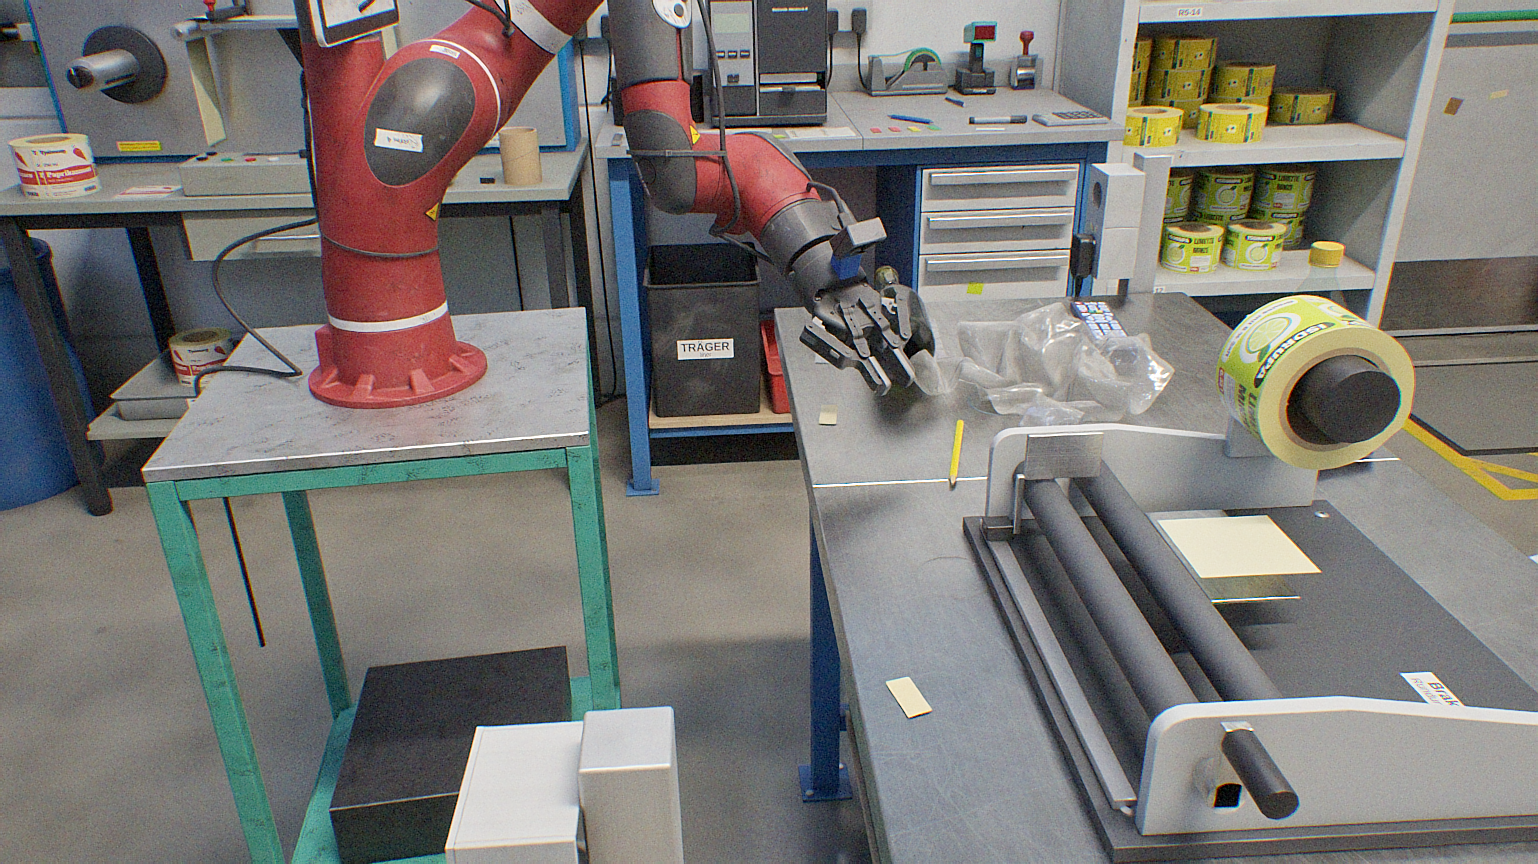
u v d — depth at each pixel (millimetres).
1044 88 3095
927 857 678
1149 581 832
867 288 1214
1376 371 825
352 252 1246
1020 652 851
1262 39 3140
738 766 1975
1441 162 3554
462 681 1693
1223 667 726
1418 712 650
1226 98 3040
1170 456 1002
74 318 3276
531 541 2693
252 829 1373
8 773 2006
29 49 2965
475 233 3244
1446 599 916
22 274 2587
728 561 2592
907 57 3024
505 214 2607
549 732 523
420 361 1322
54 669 2277
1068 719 771
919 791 728
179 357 2997
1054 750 761
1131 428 992
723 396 2891
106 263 3215
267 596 2500
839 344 1161
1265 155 2796
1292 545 870
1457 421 3190
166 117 2820
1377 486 1090
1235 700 704
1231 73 3011
